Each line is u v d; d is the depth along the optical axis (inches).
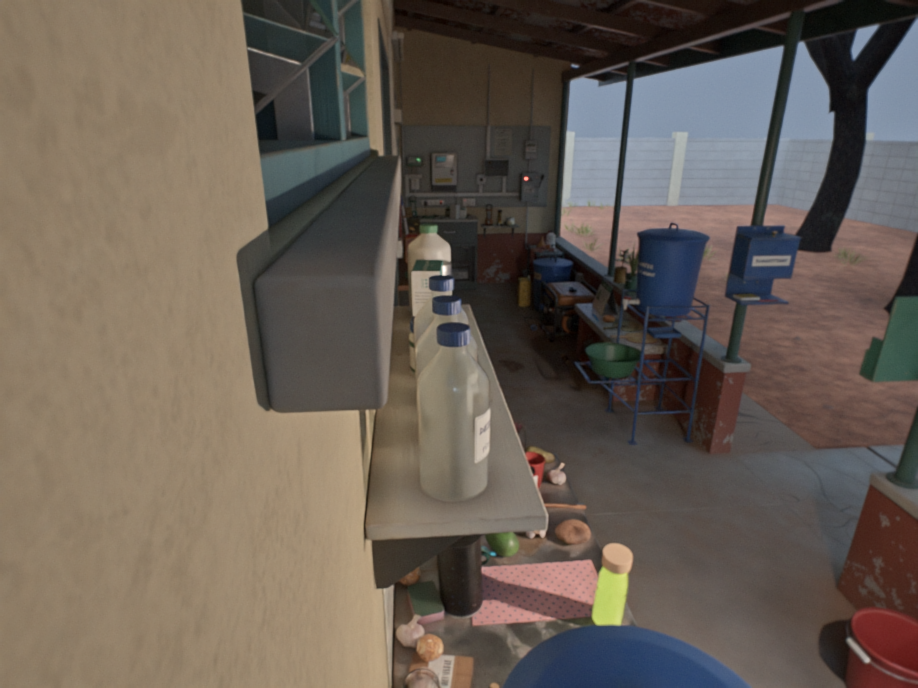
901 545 82.57
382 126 63.09
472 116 258.39
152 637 5.14
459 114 257.58
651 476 126.57
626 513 114.47
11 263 3.46
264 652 8.81
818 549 104.61
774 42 141.24
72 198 4.12
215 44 7.39
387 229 13.44
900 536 82.69
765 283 121.70
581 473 127.60
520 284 245.44
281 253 10.86
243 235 8.38
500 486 28.46
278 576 9.84
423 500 27.36
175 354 5.83
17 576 3.43
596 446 138.55
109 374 4.55
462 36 218.35
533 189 267.63
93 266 4.36
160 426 5.43
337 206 16.78
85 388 4.21
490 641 48.51
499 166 264.11
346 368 9.28
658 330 130.31
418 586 52.64
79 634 4.04
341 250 10.63
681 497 119.34
